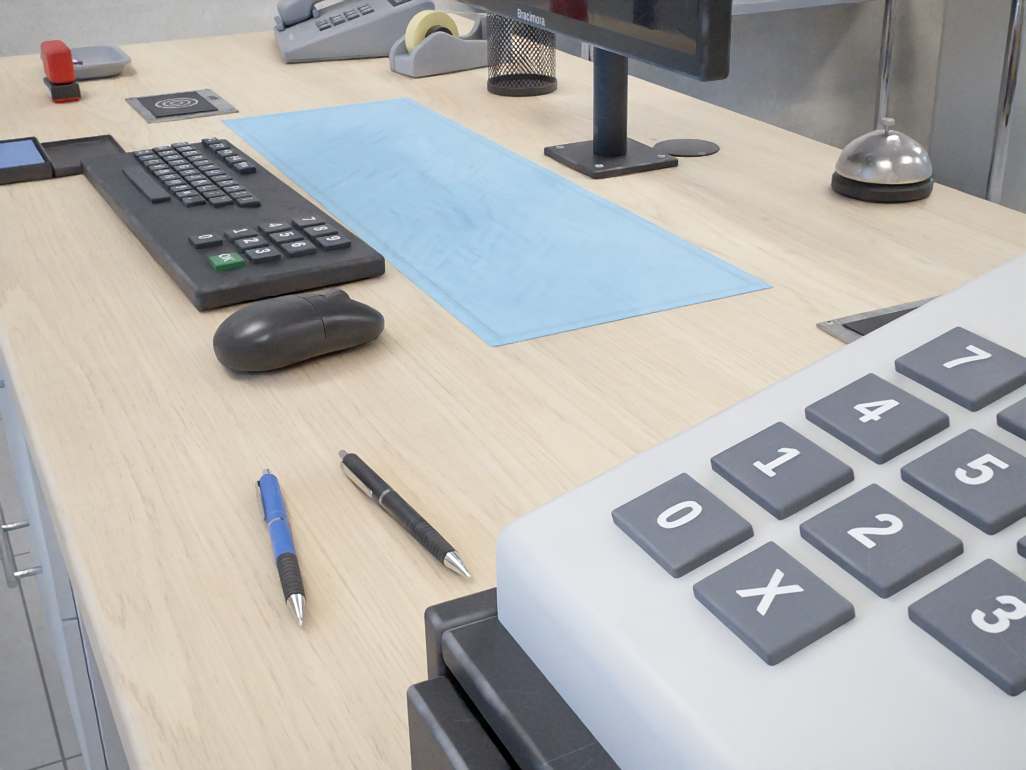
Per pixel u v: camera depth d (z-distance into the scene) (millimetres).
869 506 342
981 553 323
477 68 1629
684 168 1198
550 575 359
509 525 383
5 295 934
